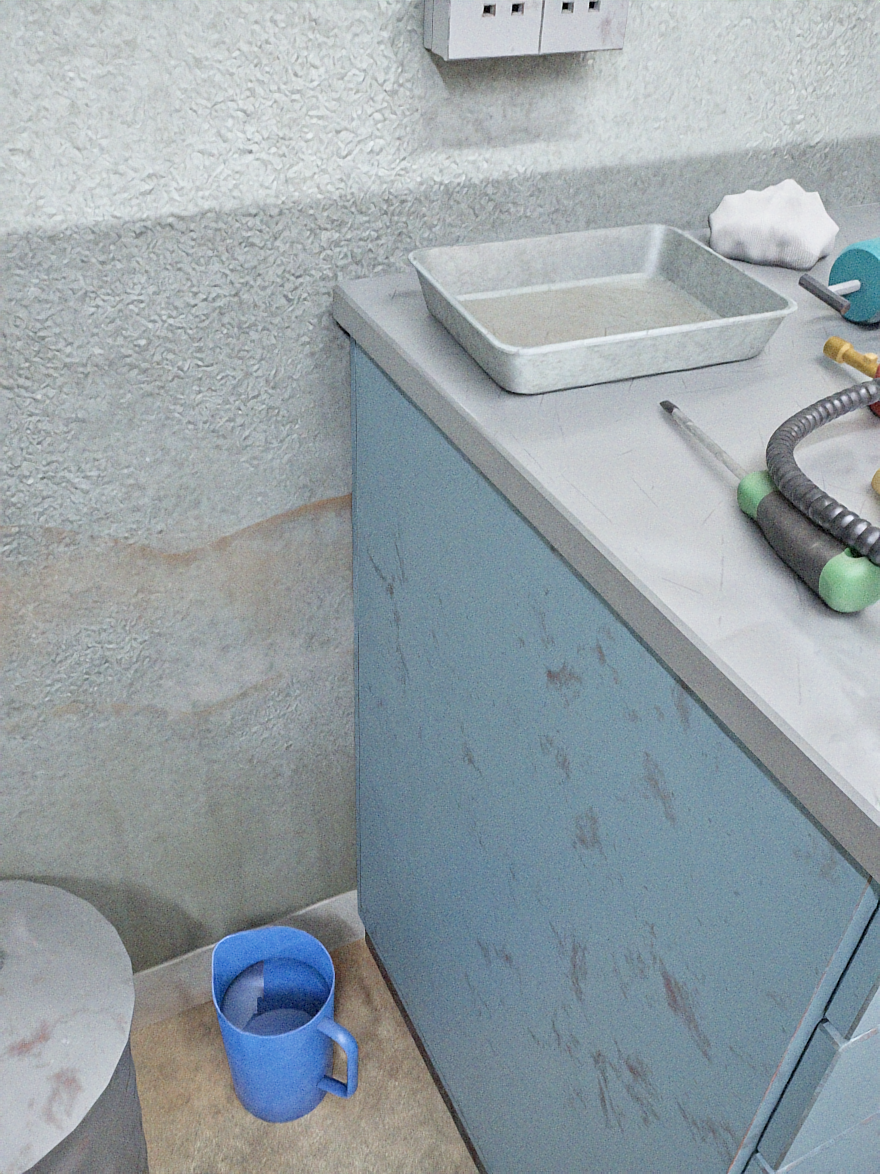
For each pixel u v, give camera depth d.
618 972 0.680
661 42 0.821
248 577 0.939
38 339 0.731
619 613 0.539
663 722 0.555
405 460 0.792
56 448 0.784
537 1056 0.856
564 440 0.624
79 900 0.971
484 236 0.848
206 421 0.829
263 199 0.747
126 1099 0.944
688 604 0.505
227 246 0.755
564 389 0.675
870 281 0.752
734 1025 0.567
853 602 0.492
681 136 0.880
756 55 0.868
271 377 0.833
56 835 1.014
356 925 1.340
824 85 0.918
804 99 0.917
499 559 0.687
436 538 0.775
